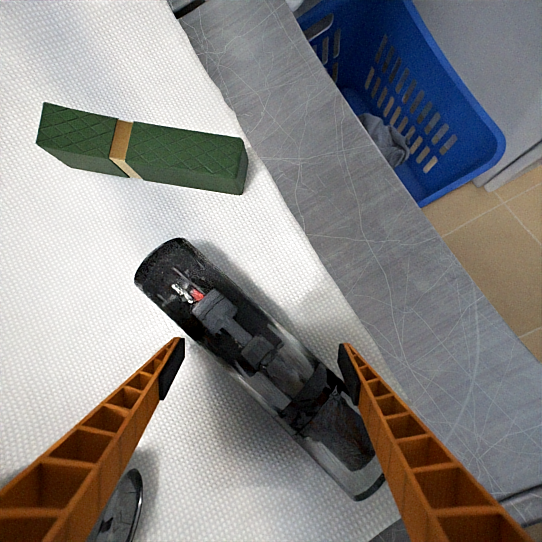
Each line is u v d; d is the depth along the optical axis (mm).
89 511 87
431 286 174
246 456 163
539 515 156
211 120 197
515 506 157
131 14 210
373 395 132
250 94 200
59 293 185
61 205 193
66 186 195
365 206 183
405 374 167
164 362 136
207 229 186
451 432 162
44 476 92
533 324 955
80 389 175
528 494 158
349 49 999
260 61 203
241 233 184
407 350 169
